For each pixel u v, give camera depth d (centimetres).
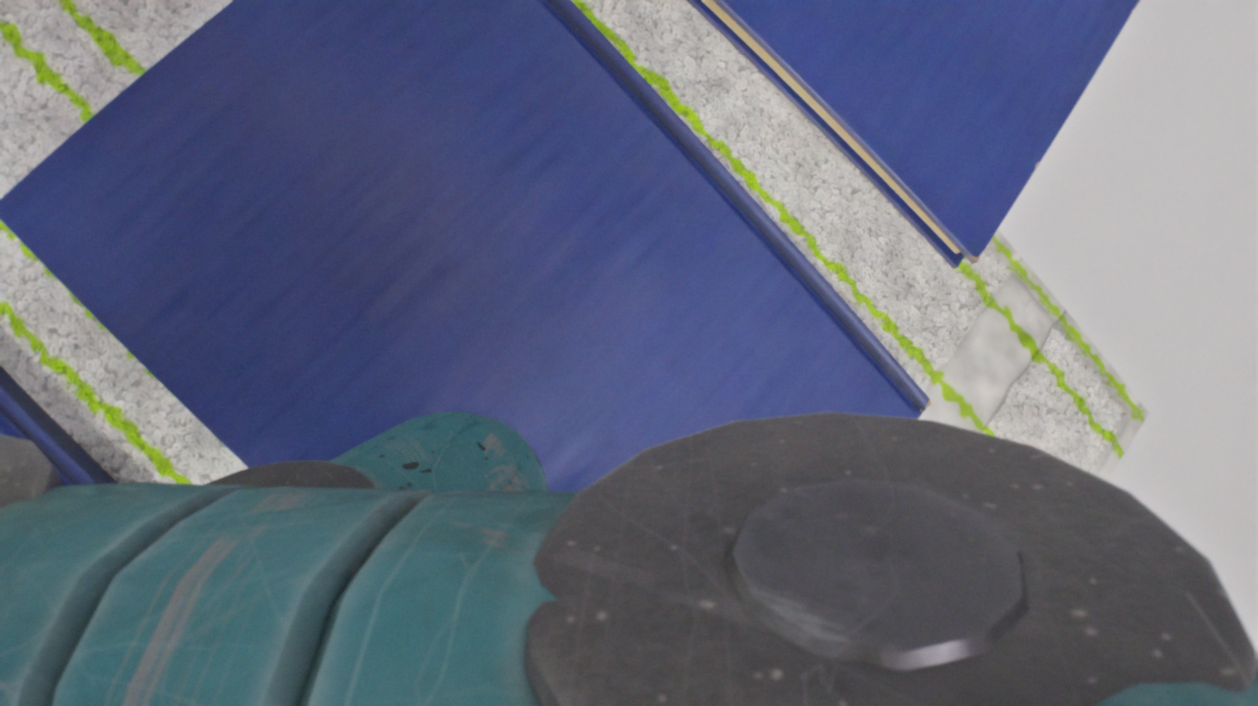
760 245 20.6
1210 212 27.2
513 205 18.9
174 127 16.9
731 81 21.9
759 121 22.0
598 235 19.5
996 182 22.8
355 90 18.1
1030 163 23.2
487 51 19.0
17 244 16.9
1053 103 23.7
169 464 17.6
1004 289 24.0
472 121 18.8
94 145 16.5
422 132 18.4
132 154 16.7
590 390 19.2
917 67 22.3
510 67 19.1
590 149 19.5
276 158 17.5
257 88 17.5
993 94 23.0
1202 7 27.9
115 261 16.5
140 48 17.8
